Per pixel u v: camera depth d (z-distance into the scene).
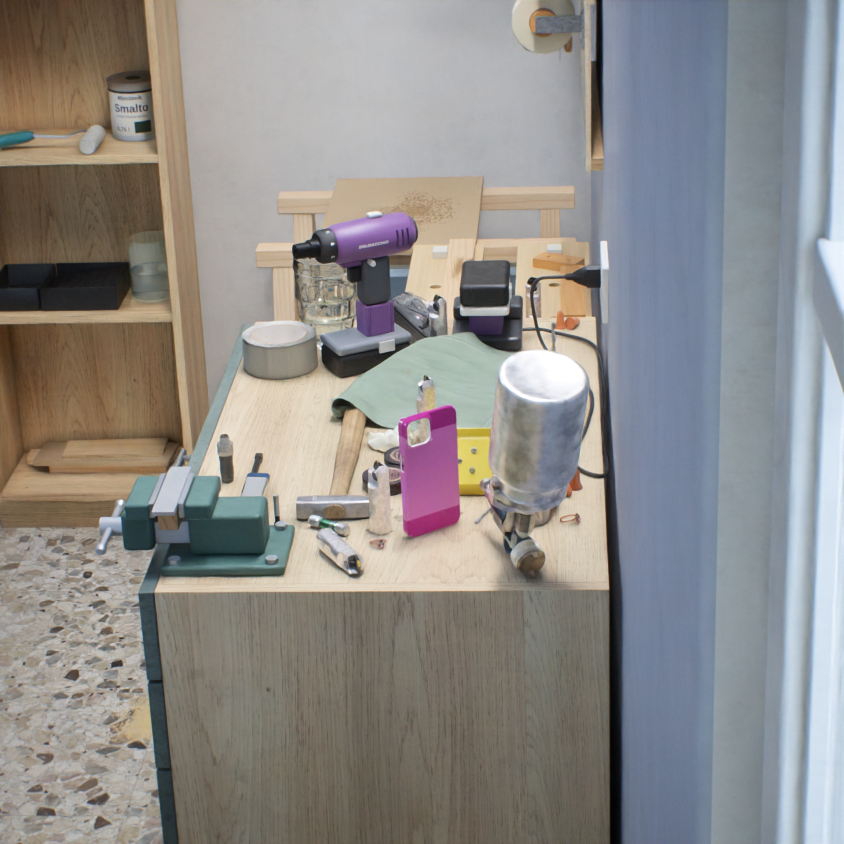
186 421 4.338
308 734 2.356
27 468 4.552
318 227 4.411
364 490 2.517
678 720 1.143
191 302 4.370
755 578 0.953
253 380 2.862
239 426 2.716
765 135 0.872
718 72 0.864
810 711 0.861
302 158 4.354
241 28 4.254
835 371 0.801
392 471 2.540
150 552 4.371
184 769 2.385
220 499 2.364
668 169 1.186
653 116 1.371
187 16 4.251
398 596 2.280
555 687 2.313
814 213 0.786
